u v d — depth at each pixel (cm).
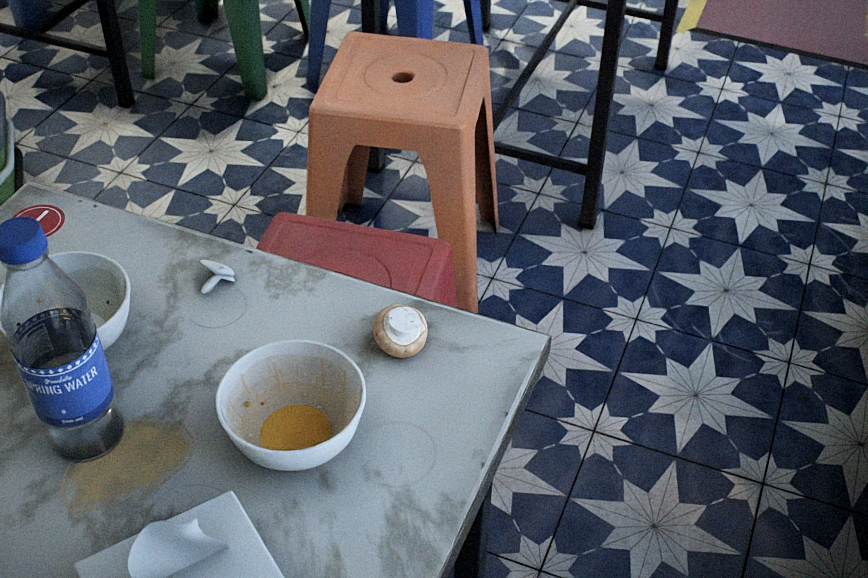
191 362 93.2
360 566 78.2
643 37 283.5
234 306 98.6
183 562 73.0
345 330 96.5
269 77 265.2
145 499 82.3
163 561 71.7
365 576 77.6
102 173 234.6
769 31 286.8
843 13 295.8
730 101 260.8
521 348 95.2
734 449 179.7
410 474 84.6
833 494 172.8
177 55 272.6
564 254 216.7
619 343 198.1
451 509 82.2
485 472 84.9
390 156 240.9
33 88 260.3
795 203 230.8
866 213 228.7
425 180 234.4
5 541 79.0
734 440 181.2
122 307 89.8
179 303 98.8
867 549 164.9
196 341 95.1
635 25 288.3
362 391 83.3
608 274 212.4
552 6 295.4
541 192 231.9
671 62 274.1
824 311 205.4
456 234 185.6
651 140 247.6
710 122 253.7
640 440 180.9
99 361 80.0
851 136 250.7
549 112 255.4
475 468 85.2
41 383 77.6
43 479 83.4
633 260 215.7
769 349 197.5
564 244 219.0
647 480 174.6
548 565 162.3
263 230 220.7
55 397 78.6
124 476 83.8
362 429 88.0
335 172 182.0
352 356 94.1
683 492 172.9
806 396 188.9
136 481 83.5
